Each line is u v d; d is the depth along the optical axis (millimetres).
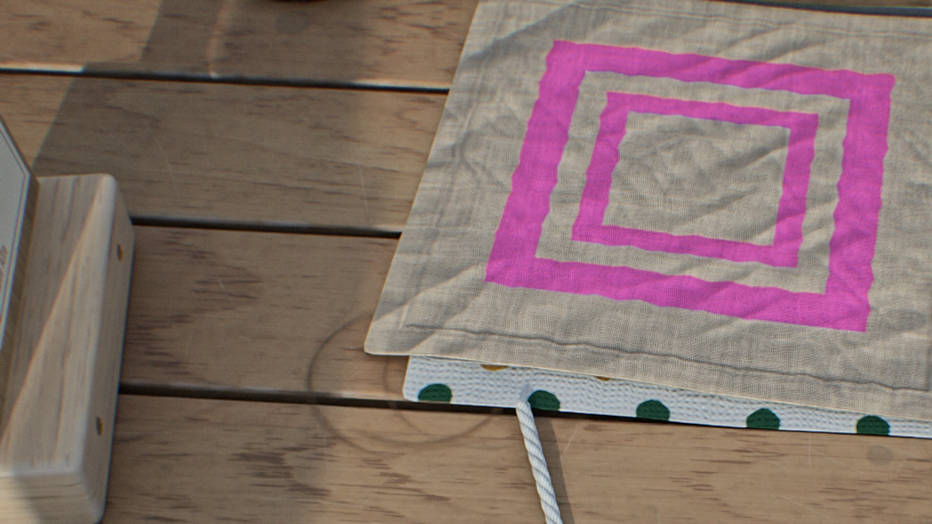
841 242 556
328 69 611
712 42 613
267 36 622
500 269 546
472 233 557
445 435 515
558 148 581
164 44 619
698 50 611
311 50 617
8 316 494
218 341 537
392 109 599
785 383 522
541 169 575
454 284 543
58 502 481
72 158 584
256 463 509
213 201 573
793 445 513
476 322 533
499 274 545
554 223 560
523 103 594
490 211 564
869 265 550
